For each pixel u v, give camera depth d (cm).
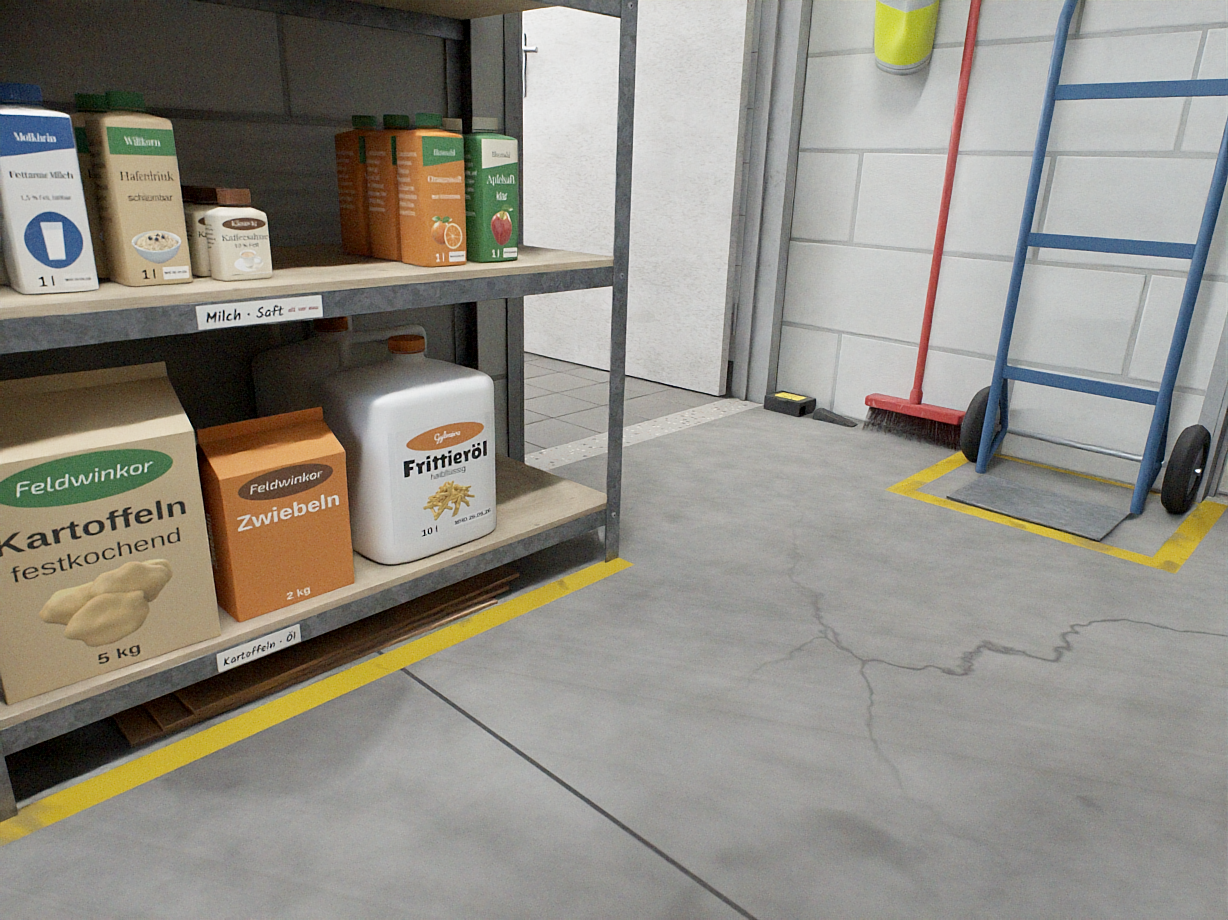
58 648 95.3
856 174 237.1
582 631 134.9
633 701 117.7
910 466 215.6
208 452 106.5
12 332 83.2
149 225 95.4
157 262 96.9
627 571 155.3
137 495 96.8
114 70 121.8
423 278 115.1
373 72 149.4
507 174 127.4
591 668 125.1
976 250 219.3
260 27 134.4
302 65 140.4
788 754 107.9
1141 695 122.6
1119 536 177.0
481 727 111.3
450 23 155.5
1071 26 194.2
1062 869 91.3
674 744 109.2
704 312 269.8
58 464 90.5
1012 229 212.2
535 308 320.7
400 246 127.1
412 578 126.6
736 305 266.6
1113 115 192.4
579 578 152.0
